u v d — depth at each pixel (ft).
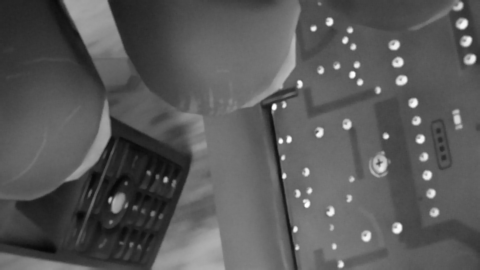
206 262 1.275
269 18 0.198
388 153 0.864
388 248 0.848
